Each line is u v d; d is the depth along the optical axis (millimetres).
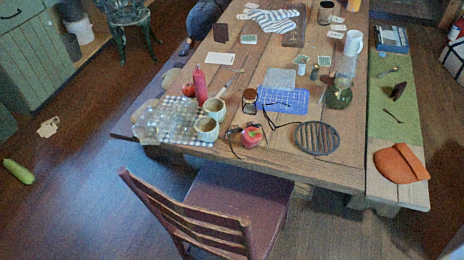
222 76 1462
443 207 1792
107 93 2552
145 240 1679
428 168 1990
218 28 1606
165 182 1938
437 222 1727
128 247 1652
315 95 1357
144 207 1819
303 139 1178
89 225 1740
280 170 1078
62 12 2653
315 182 1065
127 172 829
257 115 1273
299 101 1327
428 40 3087
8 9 1943
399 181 1379
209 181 1406
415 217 1753
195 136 1193
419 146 1545
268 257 1477
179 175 1974
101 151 2120
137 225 1740
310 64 1520
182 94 1372
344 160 1106
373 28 2366
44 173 1992
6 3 1927
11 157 2087
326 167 1085
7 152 2119
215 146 1157
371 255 1609
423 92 2520
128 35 3203
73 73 2601
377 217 1759
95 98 2510
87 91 2574
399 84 1742
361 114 1269
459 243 1369
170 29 3279
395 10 3545
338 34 1713
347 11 1905
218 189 1376
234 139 1181
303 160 1107
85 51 2819
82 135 2226
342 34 1711
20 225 1736
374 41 2234
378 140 1575
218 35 1638
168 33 3222
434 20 3385
